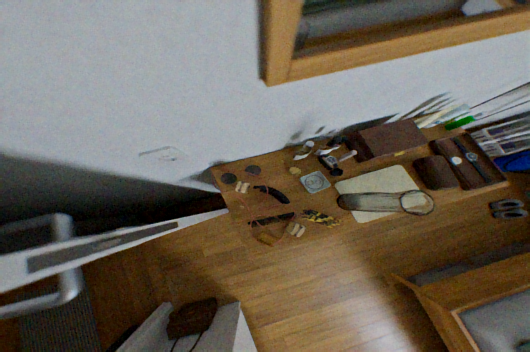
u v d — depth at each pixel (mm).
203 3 106
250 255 420
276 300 1095
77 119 174
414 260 1157
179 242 1173
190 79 161
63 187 343
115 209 751
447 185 414
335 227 438
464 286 853
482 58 271
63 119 169
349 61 176
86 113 169
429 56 227
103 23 103
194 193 902
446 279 932
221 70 160
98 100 157
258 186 452
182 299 1092
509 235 1200
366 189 457
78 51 114
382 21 145
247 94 206
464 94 433
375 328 1062
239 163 477
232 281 1119
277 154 484
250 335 969
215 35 127
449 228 1209
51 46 108
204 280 1119
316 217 436
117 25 106
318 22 131
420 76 276
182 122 228
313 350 1033
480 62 283
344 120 389
